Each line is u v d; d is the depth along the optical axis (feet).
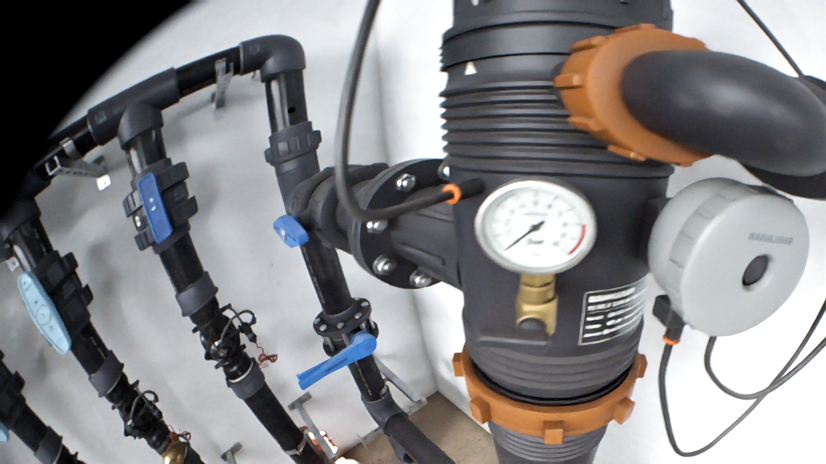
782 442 2.277
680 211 0.661
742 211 0.561
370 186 1.181
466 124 0.572
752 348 2.050
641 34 0.213
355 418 5.782
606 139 0.437
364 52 0.256
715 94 0.211
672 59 0.207
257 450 4.530
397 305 5.000
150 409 2.114
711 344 1.118
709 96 0.219
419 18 1.178
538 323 0.741
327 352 3.863
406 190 1.201
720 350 2.255
